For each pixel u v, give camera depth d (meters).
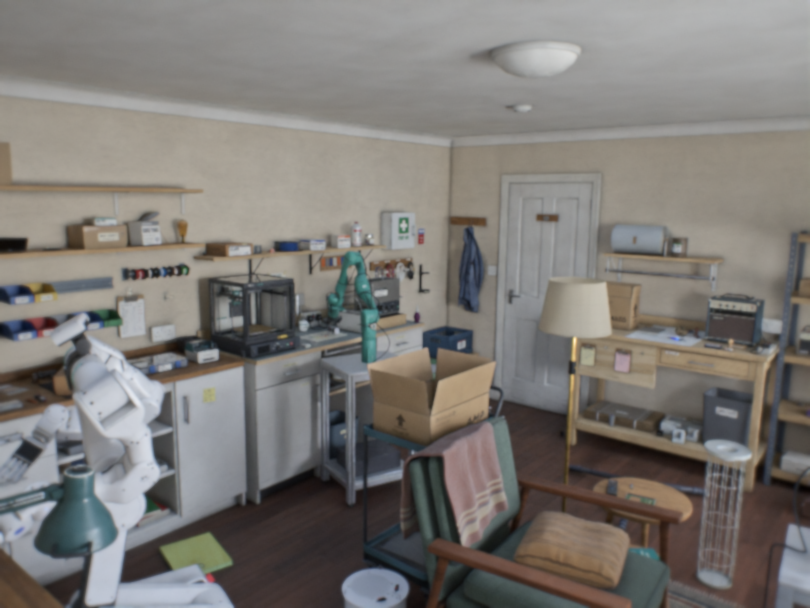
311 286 4.792
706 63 2.596
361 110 4.139
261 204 4.353
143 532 3.348
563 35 2.187
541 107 3.907
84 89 3.331
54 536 1.174
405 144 5.442
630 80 2.990
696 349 4.165
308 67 2.781
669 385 4.915
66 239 3.394
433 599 2.393
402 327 4.703
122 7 1.913
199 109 3.890
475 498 2.471
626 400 5.148
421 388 2.729
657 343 4.323
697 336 4.426
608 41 2.261
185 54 2.546
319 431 4.180
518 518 2.954
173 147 3.808
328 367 3.947
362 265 4.083
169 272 3.808
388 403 2.897
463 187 5.909
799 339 4.056
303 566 3.217
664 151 4.737
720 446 3.060
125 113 3.562
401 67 2.759
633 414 4.770
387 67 2.763
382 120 4.663
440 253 6.007
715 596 3.003
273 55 2.550
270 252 4.245
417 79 3.035
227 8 1.915
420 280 5.812
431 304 5.988
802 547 1.949
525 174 5.469
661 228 4.638
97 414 1.796
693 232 4.674
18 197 3.192
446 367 3.265
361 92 3.429
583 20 2.000
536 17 1.974
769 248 4.371
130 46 2.416
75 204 3.409
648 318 4.921
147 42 2.351
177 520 3.558
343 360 4.006
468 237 5.769
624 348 4.511
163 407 3.464
